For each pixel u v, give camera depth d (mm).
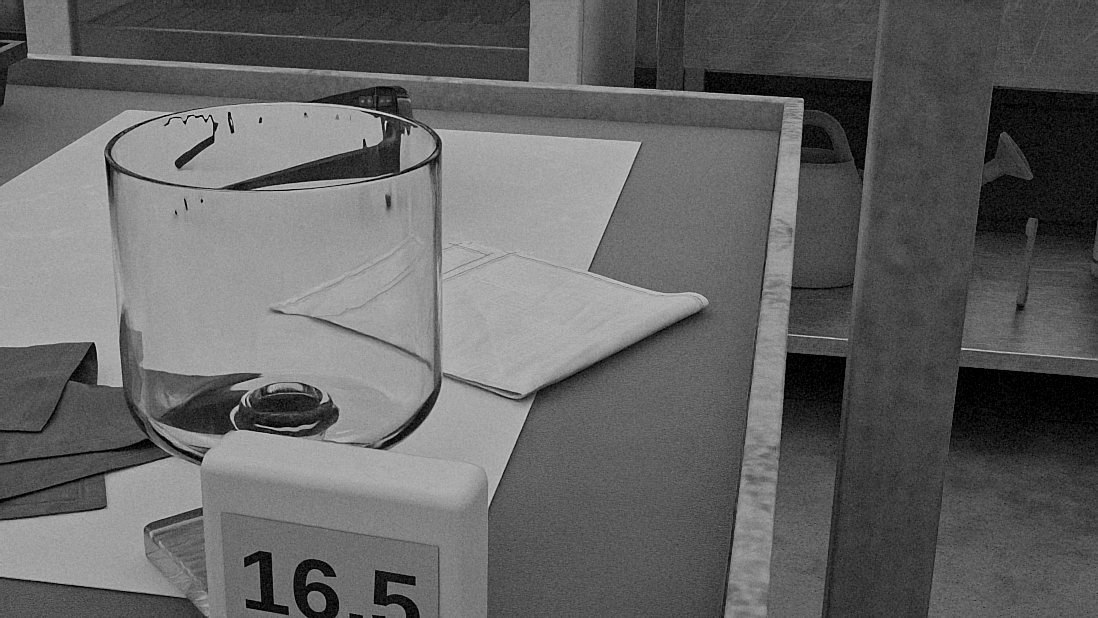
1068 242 2846
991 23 695
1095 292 2612
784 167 1007
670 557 600
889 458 774
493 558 597
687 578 586
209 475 449
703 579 586
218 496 451
